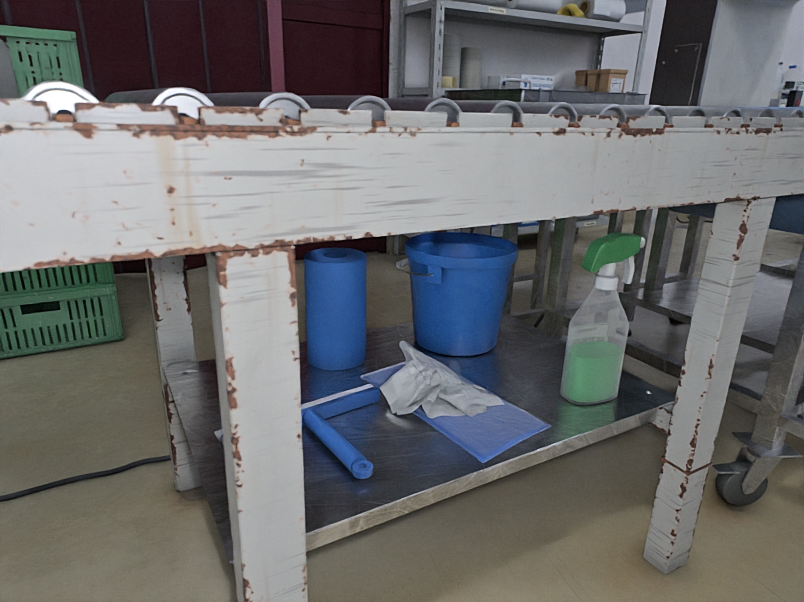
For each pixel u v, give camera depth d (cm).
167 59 221.1
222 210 39.3
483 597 87.7
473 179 49.4
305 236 43.0
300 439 48.7
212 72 235.5
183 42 224.6
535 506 108.0
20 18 195.3
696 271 273.4
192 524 101.2
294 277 43.8
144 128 35.5
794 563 96.8
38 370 156.8
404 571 92.1
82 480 112.3
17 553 94.4
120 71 216.5
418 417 84.2
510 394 91.8
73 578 89.6
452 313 101.3
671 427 87.7
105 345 173.6
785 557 98.0
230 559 57.3
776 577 93.7
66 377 153.2
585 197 57.1
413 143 45.3
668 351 180.4
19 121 32.4
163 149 36.4
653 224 387.1
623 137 57.3
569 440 80.2
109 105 36.4
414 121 47.7
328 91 253.5
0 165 32.5
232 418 44.8
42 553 94.4
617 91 299.5
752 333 136.8
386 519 66.4
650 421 89.5
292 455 48.7
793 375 99.6
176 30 221.5
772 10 160.2
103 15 209.9
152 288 95.3
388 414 84.8
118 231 36.5
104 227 36.0
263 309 43.3
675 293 165.7
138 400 142.3
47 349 167.0
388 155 44.5
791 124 76.2
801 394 108.5
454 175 48.3
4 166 32.6
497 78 277.6
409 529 101.2
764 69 166.6
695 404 83.5
